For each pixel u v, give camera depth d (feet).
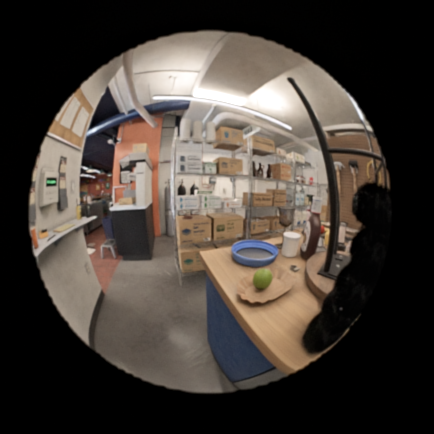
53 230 1.272
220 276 1.242
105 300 3.080
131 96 4.275
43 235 0.759
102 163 22.224
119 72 2.415
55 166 1.254
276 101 6.801
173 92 6.468
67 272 1.577
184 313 3.484
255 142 5.230
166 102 6.674
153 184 10.110
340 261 0.888
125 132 8.473
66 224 1.793
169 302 3.937
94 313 2.022
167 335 2.453
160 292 4.419
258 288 0.956
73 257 2.108
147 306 3.523
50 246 1.088
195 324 3.038
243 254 1.668
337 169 2.221
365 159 1.195
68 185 2.083
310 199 7.031
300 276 1.063
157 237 10.652
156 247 8.696
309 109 0.644
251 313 0.735
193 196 4.746
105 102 4.845
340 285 0.283
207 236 5.161
